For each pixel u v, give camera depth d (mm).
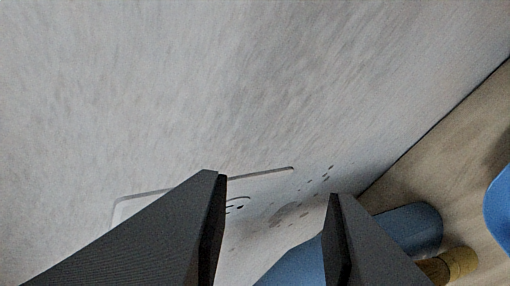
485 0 237
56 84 157
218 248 97
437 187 408
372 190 470
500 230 337
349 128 307
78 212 240
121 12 142
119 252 67
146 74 168
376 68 247
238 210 337
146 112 188
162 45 159
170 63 168
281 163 307
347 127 304
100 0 137
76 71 155
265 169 304
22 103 160
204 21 158
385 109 307
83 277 61
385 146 381
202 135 226
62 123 174
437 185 407
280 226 460
